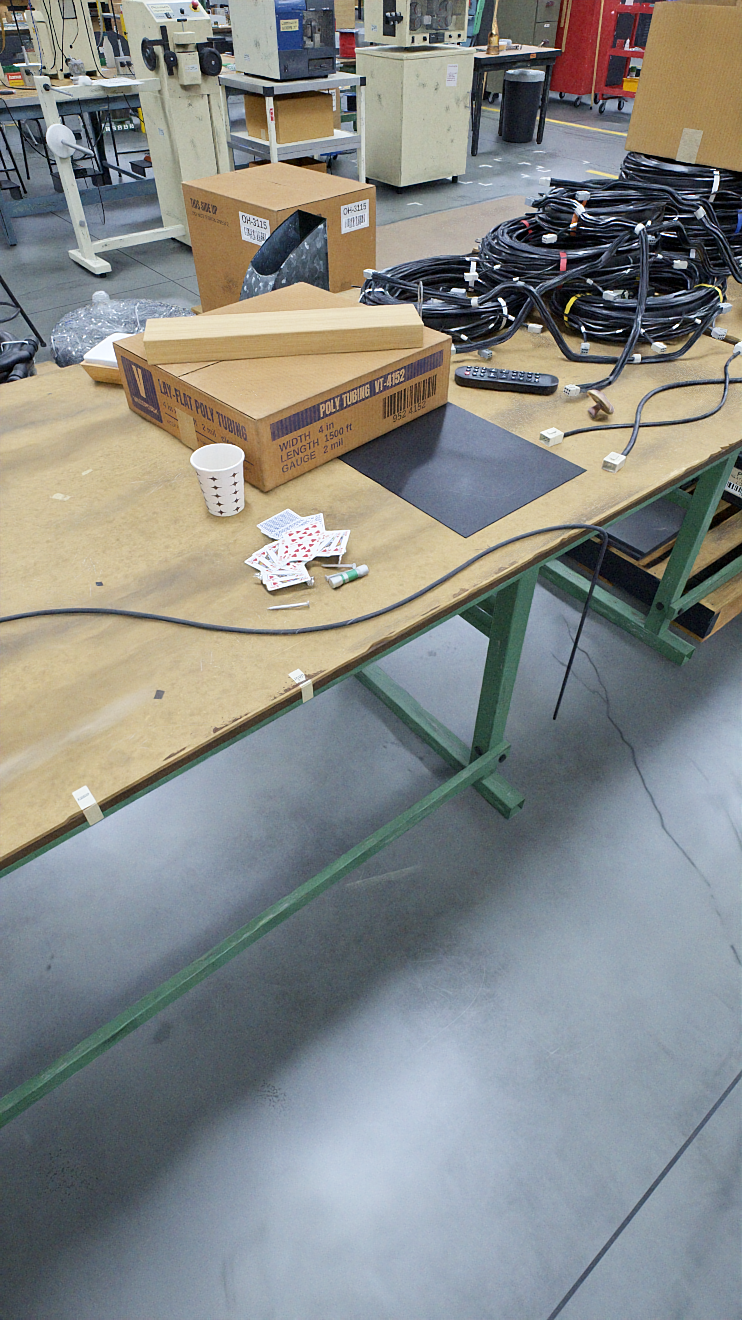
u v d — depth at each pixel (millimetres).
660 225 1351
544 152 6810
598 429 1181
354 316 1123
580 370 1346
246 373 1063
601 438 1164
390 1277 1099
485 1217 1151
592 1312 1072
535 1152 1213
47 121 3843
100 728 735
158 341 1060
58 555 939
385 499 1035
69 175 4016
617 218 1348
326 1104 1261
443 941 1466
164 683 780
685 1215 1154
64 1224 1143
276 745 1819
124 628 841
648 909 1516
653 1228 1142
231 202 3003
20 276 4296
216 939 1467
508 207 5410
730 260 1432
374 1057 1314
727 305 1340
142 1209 1156
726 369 1323
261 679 784
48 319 3819
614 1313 1071
